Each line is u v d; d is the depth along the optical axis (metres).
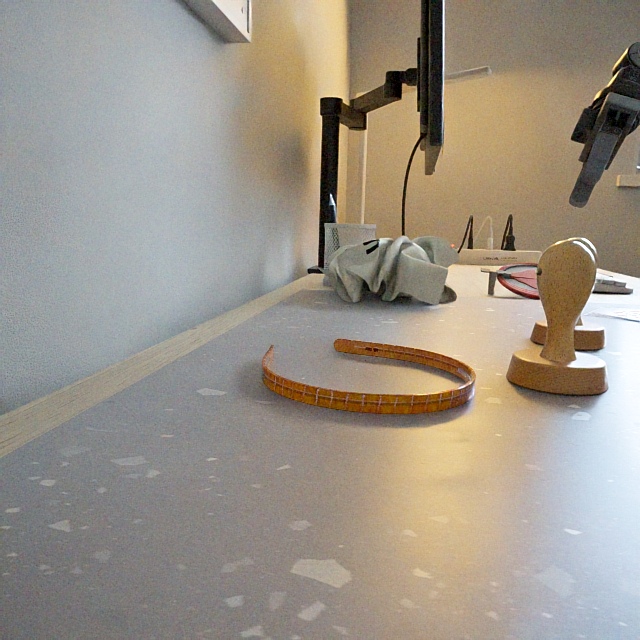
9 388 0.344
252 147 0.814
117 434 0.261
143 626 0.139
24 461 0.230
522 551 0.176
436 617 0.145
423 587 0.157
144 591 0.152
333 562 0.167
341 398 0.301
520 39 1.744
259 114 0.841
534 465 0.240
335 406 0.303
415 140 1.836
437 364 0.396
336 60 1.542
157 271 0.534
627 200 1.763
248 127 0.791
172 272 0.567
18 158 0.341
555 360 0.358
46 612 0.143
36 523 0.184
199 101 0.612
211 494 0.207
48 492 0.205
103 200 0.436
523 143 1.786
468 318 0.619
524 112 1.773
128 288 0.481
